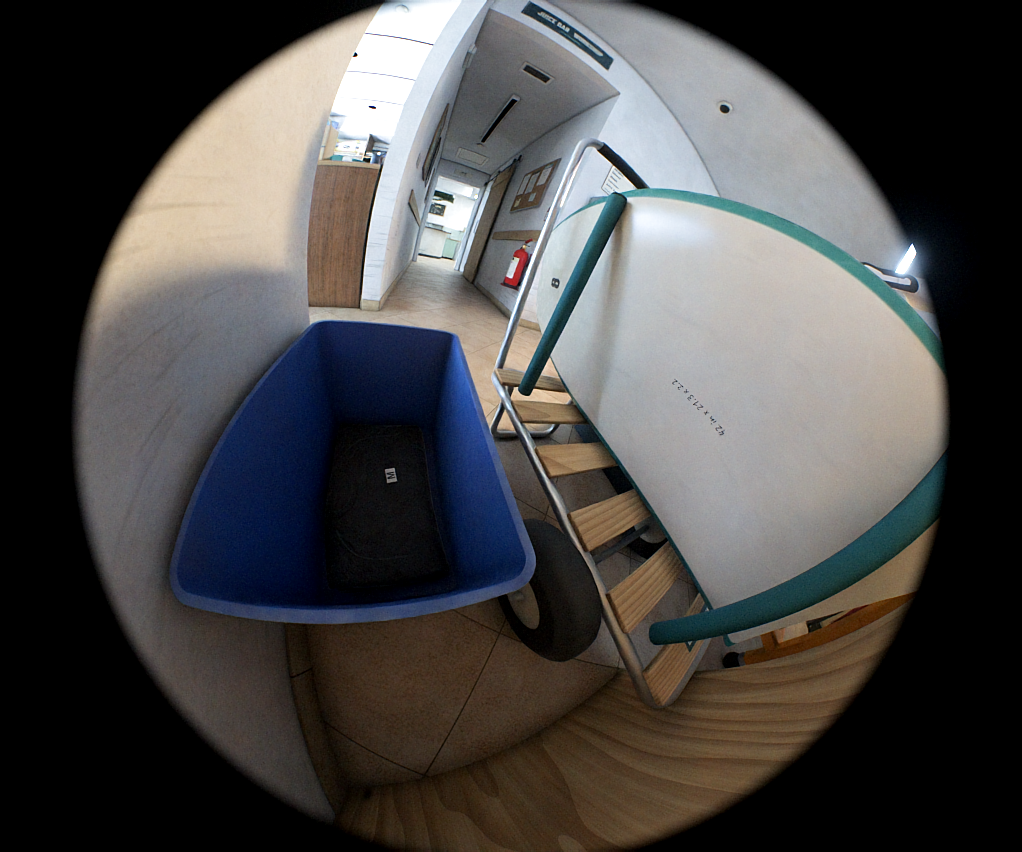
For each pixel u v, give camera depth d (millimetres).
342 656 182
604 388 436
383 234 840
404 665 216
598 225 270
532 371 478
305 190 134
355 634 221
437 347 460
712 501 229
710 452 231
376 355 415
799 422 111
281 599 134
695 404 246
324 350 348
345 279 943
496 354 1235
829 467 77
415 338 426
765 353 138
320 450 361
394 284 1704
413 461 472
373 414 516
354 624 234
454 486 375
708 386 221
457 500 356
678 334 248
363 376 435
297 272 218
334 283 925
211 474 83
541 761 94
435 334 437
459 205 6034
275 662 84
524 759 103
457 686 216
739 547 179
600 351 423
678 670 145
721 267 153
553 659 206
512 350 1377
